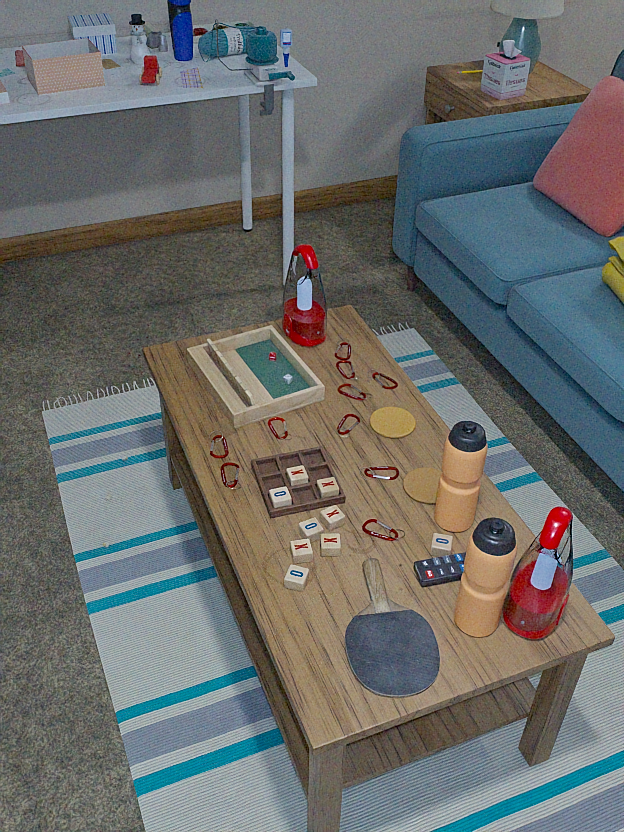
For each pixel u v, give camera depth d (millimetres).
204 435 1814
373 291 3094
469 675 1374
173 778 1677
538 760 1699
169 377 1967
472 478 1520
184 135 3193
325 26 3147
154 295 3049
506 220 2626
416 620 1439
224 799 1646
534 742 1661
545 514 2243
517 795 1661
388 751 1589
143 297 3037
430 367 2734
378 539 1595
